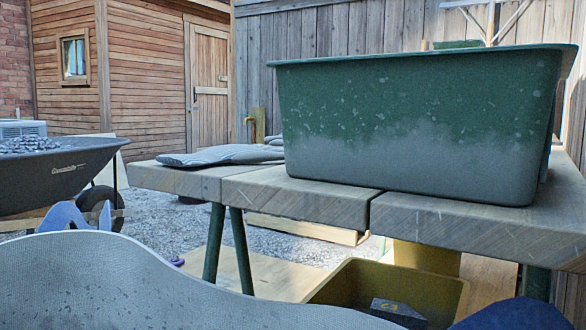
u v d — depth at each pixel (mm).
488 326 423
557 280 1629
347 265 1117
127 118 4727
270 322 570
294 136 500
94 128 4616
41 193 1759
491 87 364
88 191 2299
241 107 3562
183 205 3482
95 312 757
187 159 560
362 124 444
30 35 5151
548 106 352
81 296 757
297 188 454
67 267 736
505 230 338
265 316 573
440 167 404
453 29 2552
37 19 5054
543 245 324
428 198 411
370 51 2863
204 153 629
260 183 482
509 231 337
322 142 478
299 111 489
